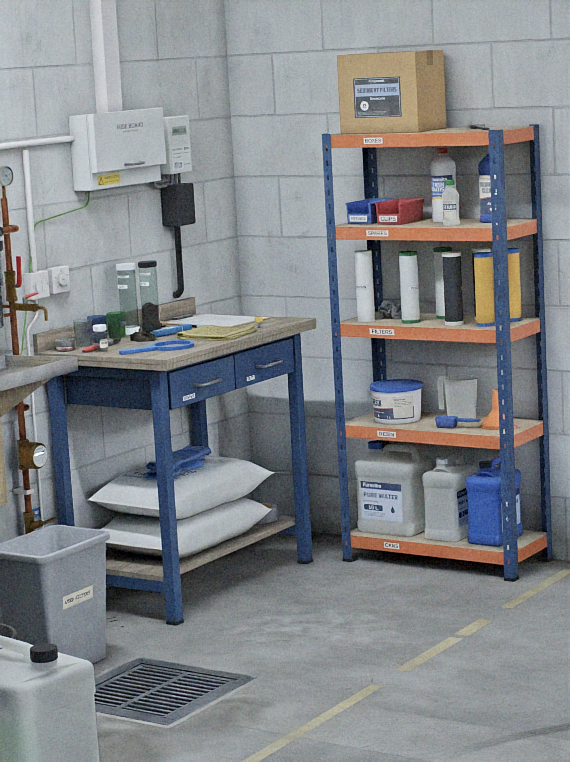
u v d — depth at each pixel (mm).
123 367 5999
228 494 6424
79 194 6352
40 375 5728
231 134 7069
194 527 6287
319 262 6955
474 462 6739
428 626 5953
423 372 6792
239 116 7038
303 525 6719
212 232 7000
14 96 6056
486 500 6452
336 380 6640
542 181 6403
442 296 6554
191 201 6747
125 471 6636
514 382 6596
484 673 5483
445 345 6722
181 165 6709
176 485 6240
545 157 6381
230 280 7112
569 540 6583
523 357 6559
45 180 6203
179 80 6784
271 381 7167
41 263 6208
